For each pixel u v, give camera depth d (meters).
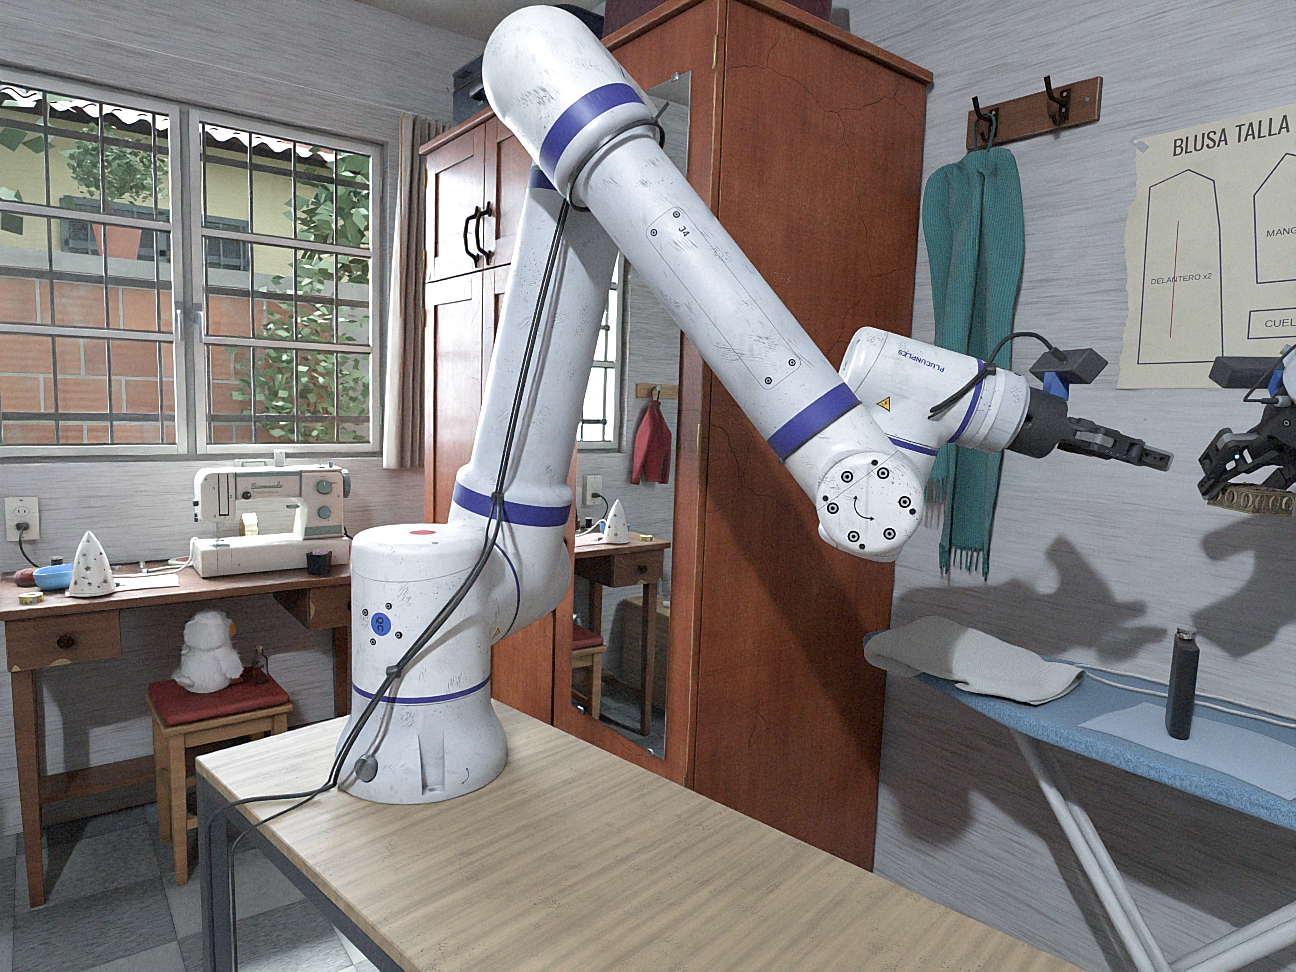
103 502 2.229
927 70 1.531
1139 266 1.289
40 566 2.157
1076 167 1.362
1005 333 1.414
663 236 0.796
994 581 1.512
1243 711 1.111
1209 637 1.233
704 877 0.760
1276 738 1.020
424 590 0.868
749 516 1.390
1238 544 1.198
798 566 1.482
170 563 2.238
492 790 0.912
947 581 1.592
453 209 2.036
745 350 0.782
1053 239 1.398
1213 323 1.210
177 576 2.103
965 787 1.577
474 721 0.922
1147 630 1.303
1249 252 1.170
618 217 0.815
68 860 2.074
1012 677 1.194
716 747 1.404
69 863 2.061
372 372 2.671
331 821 0.833
